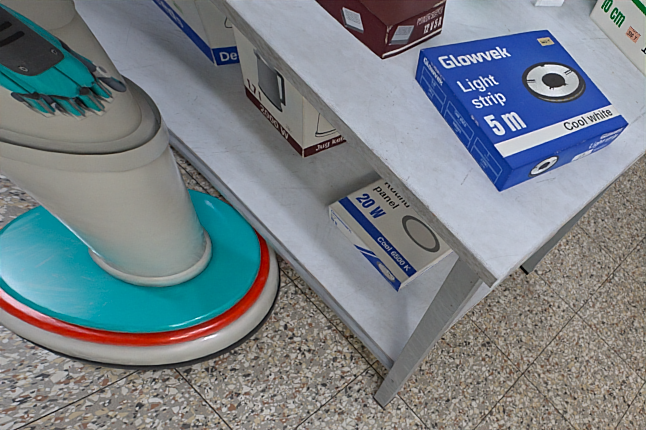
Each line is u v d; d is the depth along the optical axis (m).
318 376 1.052
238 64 1.083
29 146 0.586
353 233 0.941
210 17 0.981
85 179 0.631
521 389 1.223
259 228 0.934
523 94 0.510
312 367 1.057
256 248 0.984
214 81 1.038
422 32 0.529
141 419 0.913
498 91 0.497
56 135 0.586
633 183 1.820
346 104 0.459
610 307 1.474
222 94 1.030
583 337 1.379
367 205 0.979
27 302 0.826
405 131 0.471
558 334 1.351
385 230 0.967
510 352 1.263
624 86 0.668
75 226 0.731
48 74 0.430
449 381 1.160
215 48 1.028
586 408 1.269
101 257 0.821
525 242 0.461
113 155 0.605
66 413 0.894
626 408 1.318
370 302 0.927
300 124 0.946
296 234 0.938
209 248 0.922
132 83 0.664
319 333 1.098
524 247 0.458
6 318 0.863
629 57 0.704
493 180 0.479
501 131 0.468
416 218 1.011
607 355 1.381
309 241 0.941
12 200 1.030
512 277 1.386
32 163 0.599
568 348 1.340
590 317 1.425
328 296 0.920
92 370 0.928
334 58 0.481
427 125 0.487
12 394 0.893
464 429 1.118
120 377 0.933
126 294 0.863
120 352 0.875
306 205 0.977
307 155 1.031
